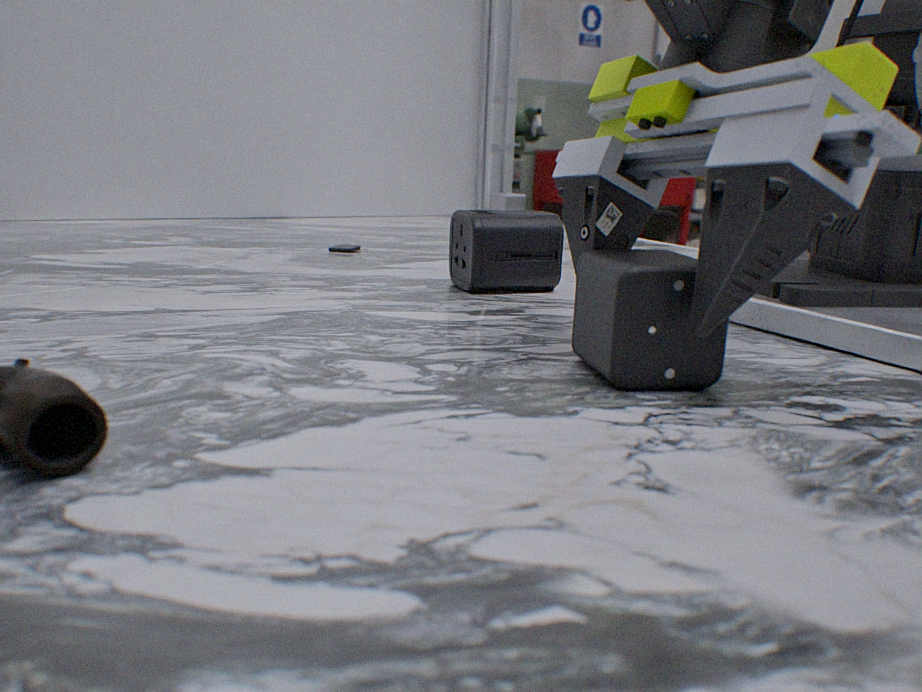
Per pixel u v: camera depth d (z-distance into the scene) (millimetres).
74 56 888
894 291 450
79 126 907
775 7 324
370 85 1059
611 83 387
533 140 4296
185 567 186
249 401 306
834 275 500
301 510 217
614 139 378
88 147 916
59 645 156
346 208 1083
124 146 934
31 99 878
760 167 285
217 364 355
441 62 1100
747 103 299
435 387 332
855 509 230
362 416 294
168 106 946
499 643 162
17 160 885
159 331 411
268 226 932
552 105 4605
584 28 4587
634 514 222
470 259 540
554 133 4657
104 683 146
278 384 329
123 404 298
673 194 4566
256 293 522
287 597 176
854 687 152
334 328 432
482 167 1152
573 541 205
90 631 161
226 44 961
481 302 519
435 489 234
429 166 1128
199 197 988
